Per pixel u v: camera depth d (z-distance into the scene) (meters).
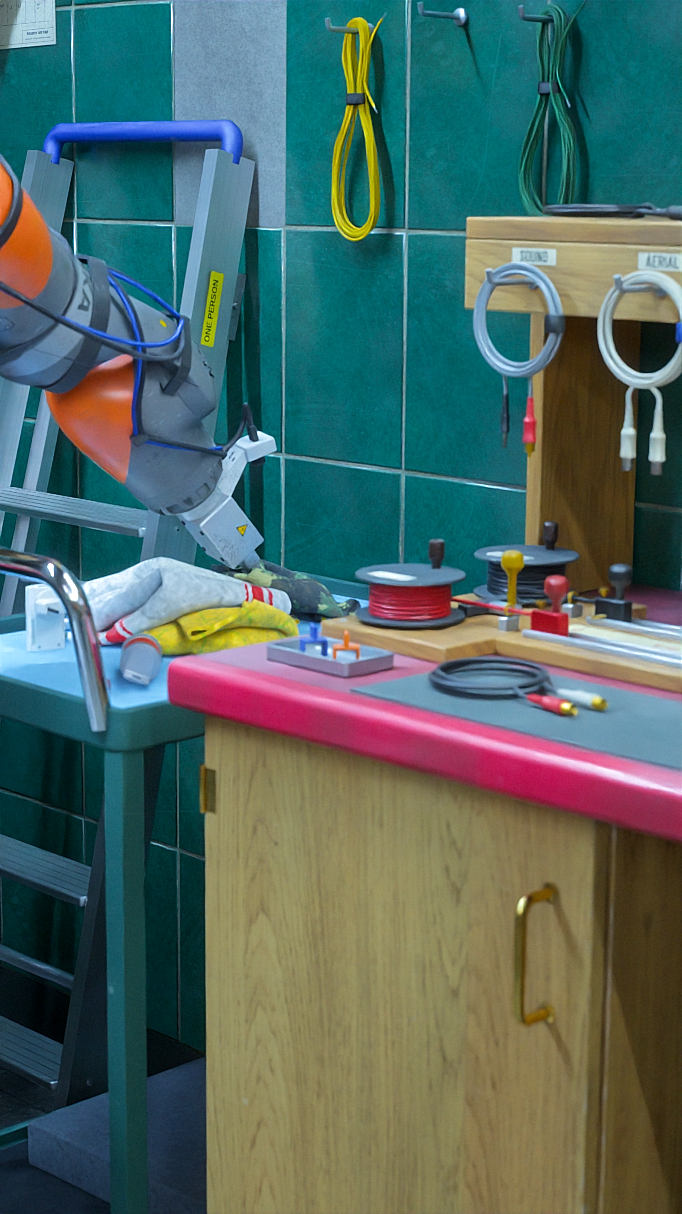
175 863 2.912
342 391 2.570
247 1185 1.978
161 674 2.157
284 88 2.577
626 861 1.656
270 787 1.884
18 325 2.063
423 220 2.443
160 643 2.226
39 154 2.831
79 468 2.952
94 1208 2.307
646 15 2.190
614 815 1.570
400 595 1.969
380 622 1.968
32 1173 2.386
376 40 2.458
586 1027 1.660
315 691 1.803
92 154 2.843
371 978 1.824
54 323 2.090
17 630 2.360
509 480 2.402
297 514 2.653
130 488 2.326
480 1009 1.738
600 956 1.656
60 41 2.860
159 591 2.239
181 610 2.253
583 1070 1.667
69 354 2.127
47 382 2.150
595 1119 1.682
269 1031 1.928
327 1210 1.903
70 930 3.103
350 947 1.838
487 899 1.716
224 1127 1.991
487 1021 1.734
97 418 2.245
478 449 2.428
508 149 2.342
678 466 2.235
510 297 2.037
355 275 2.531
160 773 2.673
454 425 2.450
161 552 2.593
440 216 2.424
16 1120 3.002
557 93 2.258
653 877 1.683
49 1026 3.171
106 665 2.195
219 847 1.944
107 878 1.996
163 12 2.709
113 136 2.756
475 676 1.850
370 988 1.827
